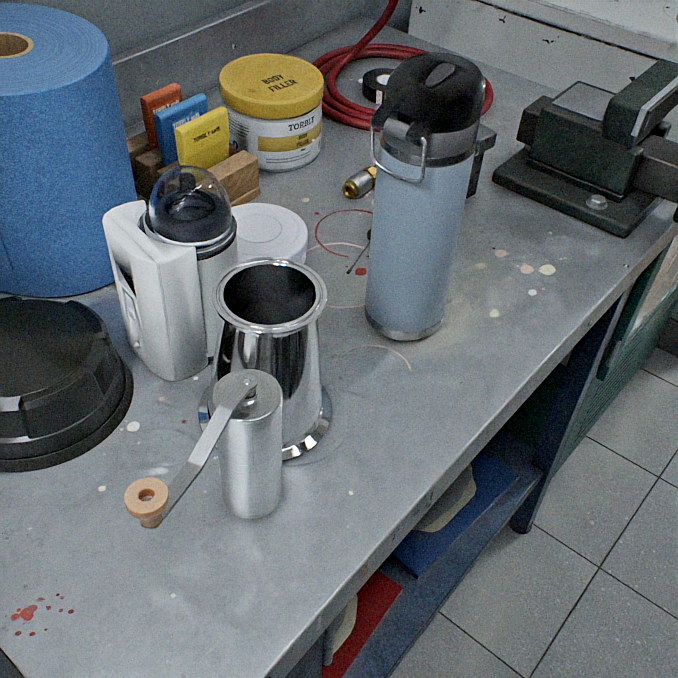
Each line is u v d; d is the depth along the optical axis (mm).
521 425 1680
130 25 988
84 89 669
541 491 1547
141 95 1011
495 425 720
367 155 1006
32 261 749
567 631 1521
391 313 735
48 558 587
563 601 1563
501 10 1213
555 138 925
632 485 1770
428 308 731
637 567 1627
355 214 914
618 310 1219
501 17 1219
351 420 692
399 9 1423
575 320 800
